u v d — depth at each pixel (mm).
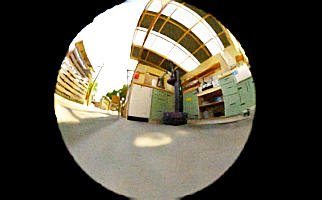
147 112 1354
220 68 908
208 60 1295
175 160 123
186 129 638
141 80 2045
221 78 661
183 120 994
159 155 161
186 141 280
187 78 2178
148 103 1411
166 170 80
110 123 514
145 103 1382
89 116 414
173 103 1712
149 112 1373
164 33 1111
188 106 1498
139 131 484
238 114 255
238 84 268
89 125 219
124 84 20944
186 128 703
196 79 1733
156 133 482
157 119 1474
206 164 53
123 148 167
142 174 62
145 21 695
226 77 538
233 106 394
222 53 583
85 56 749
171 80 1383
